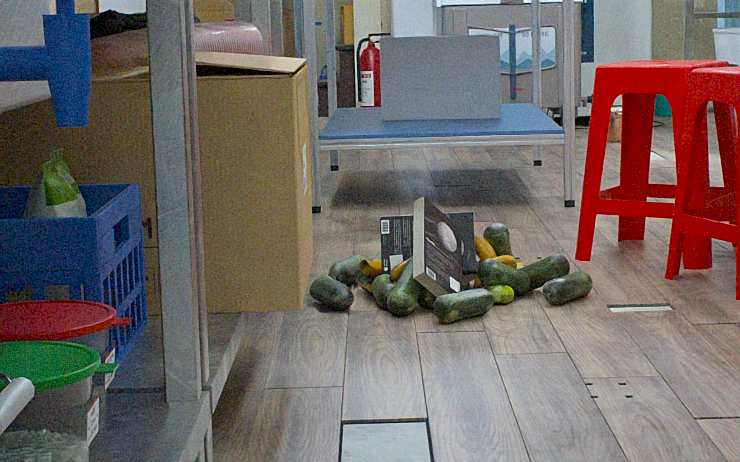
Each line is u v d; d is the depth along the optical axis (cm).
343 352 257.5
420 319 282.4
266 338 269.9
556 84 611.1
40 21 108.9
